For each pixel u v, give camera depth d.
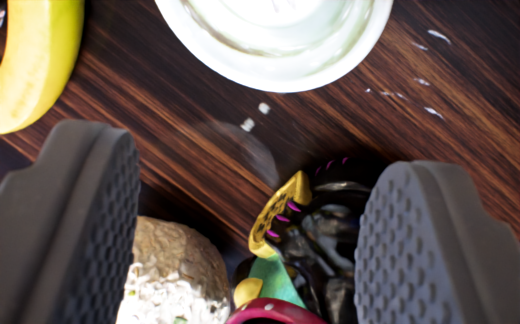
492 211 0.234
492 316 0.060
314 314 0.188
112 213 0.075
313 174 0.248
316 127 0.239
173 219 0.339
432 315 0.068
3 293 0.053
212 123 0.264
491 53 0.185
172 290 0.276
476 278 0.064
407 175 0.082
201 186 0.303
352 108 0.224
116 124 0.294
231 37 0.207
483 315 0.061
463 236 0.069
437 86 0.202
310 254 0.200
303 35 0.197
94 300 0.070
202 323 0.286
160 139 0.288
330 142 0.242
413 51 0.195
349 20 0.183
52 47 0.231
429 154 0.225
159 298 0.270
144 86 0.264
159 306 0.270
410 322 0.073
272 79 0.203
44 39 0.226
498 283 0.063
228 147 0.271
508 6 0.172
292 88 0.200
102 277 0.075
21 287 0.054
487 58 0.187
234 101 0.247
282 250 0.210
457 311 0.061
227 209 0.309
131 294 0.266
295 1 0.191
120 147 0.078
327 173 0.235
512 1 0.170
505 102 0.195
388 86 0.210
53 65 0.241
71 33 0.234
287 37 0.201
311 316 0.187
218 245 0.340
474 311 0.061
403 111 0.215
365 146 0.236
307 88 0.197
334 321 0.184
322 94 0.225
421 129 0.218
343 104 0.224
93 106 0.290
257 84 0.205
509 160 0.212
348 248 0.196
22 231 0.059
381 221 0.091
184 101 0.260
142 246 0.285
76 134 0.073
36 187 0.065
